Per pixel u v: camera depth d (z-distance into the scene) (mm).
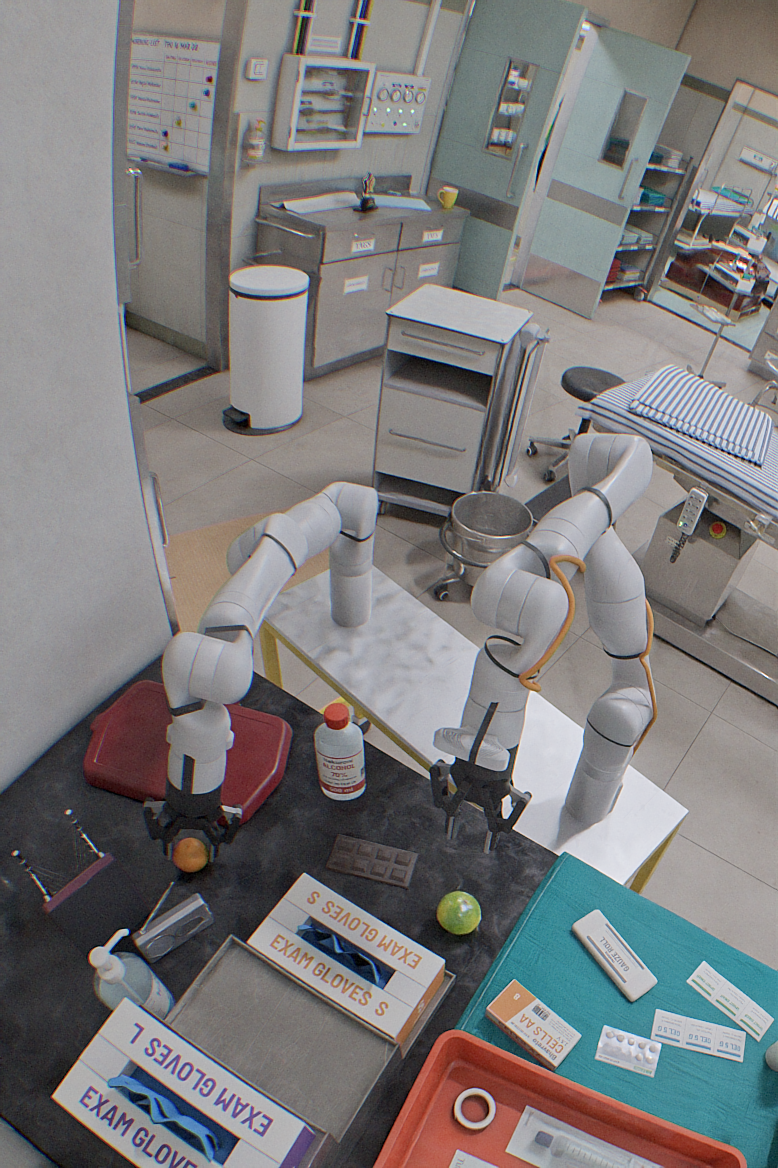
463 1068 858
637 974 1035
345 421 2673
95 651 780
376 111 2093
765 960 2175
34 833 701
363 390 2858
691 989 1078
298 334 2182
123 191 405
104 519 676
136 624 841
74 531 636
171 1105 495
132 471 679
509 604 672
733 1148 904
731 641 2751
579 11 2017
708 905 2190
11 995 599
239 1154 508
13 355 413
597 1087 931
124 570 761
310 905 798
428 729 1301
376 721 1281
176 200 1846
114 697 853
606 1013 996
